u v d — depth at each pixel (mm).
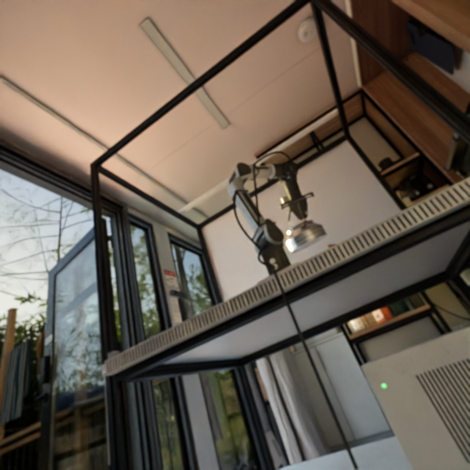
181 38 1511
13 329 3314
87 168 2002
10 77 1426
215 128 2057
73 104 1620
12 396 2790
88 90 1583
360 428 2262
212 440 1911
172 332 865
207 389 10894
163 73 1630
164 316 2166
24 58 1380
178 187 2443
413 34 1756
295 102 2081
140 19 1390
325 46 1337
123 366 905
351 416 2315
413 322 1732
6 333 3268
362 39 934
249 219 962
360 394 2335
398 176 1908
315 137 2162
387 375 767
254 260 1964
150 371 1106
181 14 1423
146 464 1449
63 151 1839
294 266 750
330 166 1931
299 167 2032
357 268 713
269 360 2433
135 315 1846
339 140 1932
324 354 2559
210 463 1798
